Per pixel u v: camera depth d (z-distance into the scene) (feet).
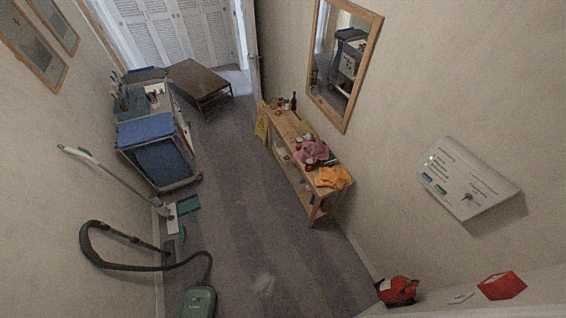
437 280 3.994
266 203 7.864
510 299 2.125
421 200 3.736
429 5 2.639
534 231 2.394
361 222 5.938
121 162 6.363
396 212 4.447
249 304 5.892
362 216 5.783
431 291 4.114
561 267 2.190
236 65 14.094
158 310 5.531
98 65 7.090
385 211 4.779
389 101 3.687
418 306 3.620
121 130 5.996
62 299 3.148
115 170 5.869
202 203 7.882
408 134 3.543
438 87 2.855
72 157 4.380
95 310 3.653
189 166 7.192
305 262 6.569
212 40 13.191
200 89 10.153
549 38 1.858
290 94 7.722
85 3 8.934
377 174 4.622
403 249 4.624
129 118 6.330
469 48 2.406
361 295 6.010
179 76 10.927
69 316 3.164
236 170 8.842
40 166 3.556
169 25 11.717
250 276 6.333
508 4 2.019
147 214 6.885
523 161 2.287
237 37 12.472
